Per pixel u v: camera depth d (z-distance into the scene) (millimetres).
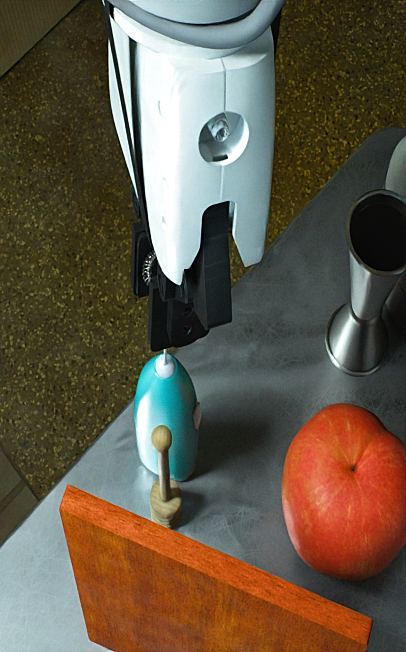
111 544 576
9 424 1823
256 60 466
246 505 779
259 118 480
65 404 1834
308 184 1966
